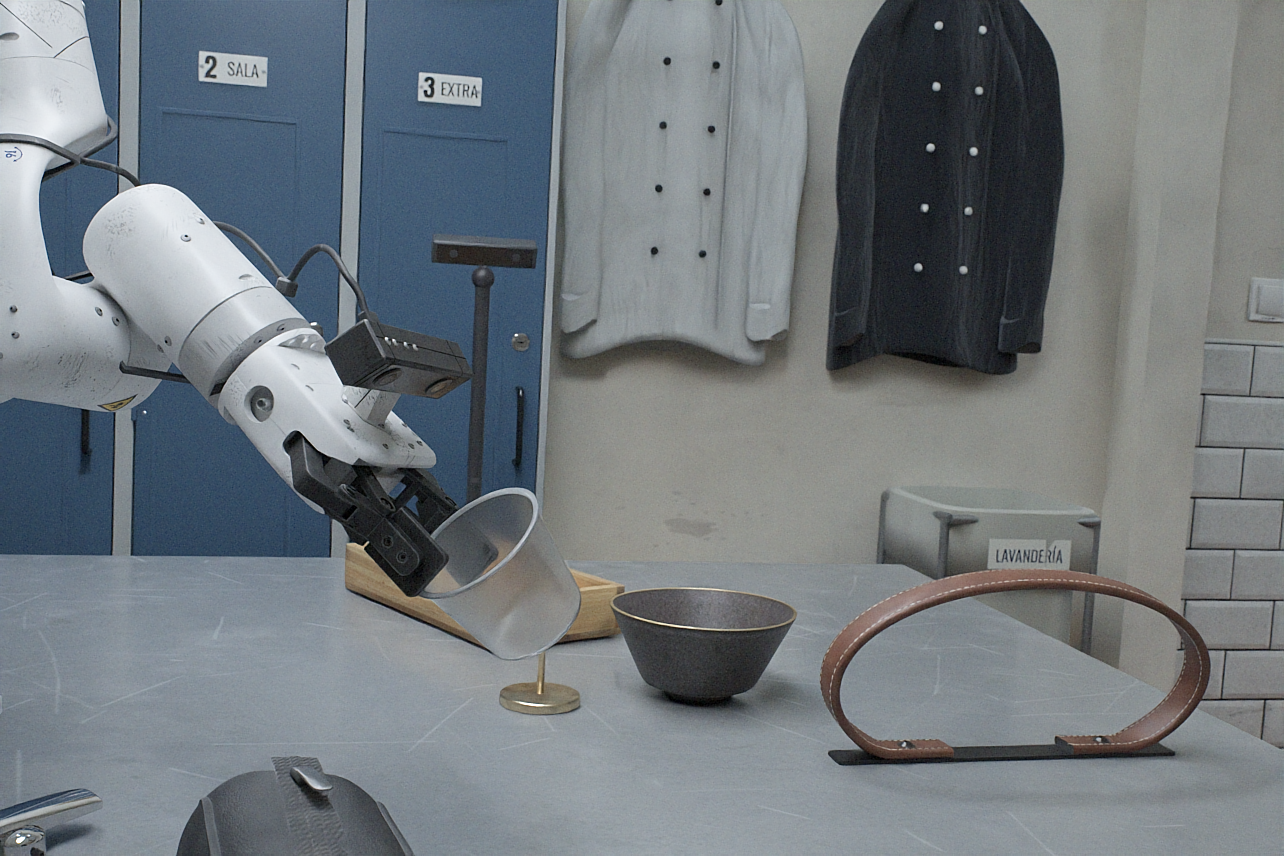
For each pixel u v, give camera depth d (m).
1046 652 1.391
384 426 0.799
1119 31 2.590
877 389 2.554
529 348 2.045
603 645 1.318
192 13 1.890
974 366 2.521
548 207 2.037
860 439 2.557
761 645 1.110
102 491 1.928
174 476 1.948
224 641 1.260
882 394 2.558
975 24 2.429
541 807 0.891
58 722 1.011
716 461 2.497
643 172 2.332
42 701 1.058
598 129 2.295
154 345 0.854
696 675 1.110
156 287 0.801
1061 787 0.987
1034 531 2.289
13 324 0.767
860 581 1.707
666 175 2.326
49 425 1.904
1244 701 2.803
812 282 2.503
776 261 2.387
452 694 1.131
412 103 1.969
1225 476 2.735
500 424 2.047
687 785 0.946
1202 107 2.535
